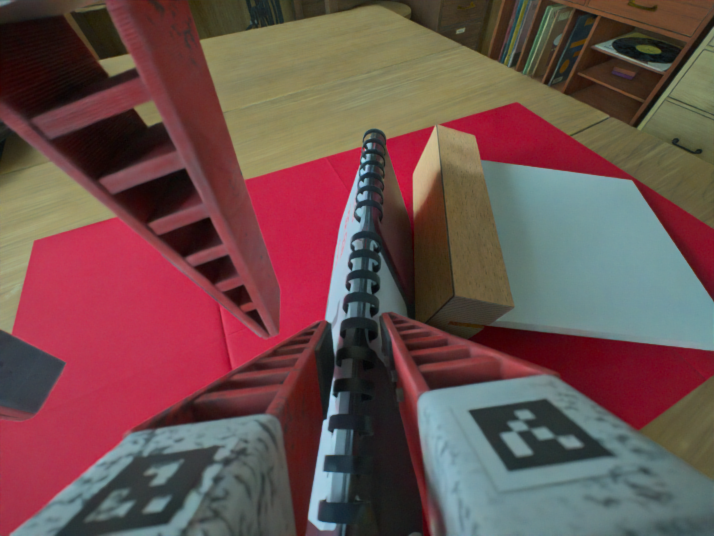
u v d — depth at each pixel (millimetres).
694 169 286
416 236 219
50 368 84
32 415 78
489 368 51
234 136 323
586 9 1328
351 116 345
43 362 83
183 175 57
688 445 154
